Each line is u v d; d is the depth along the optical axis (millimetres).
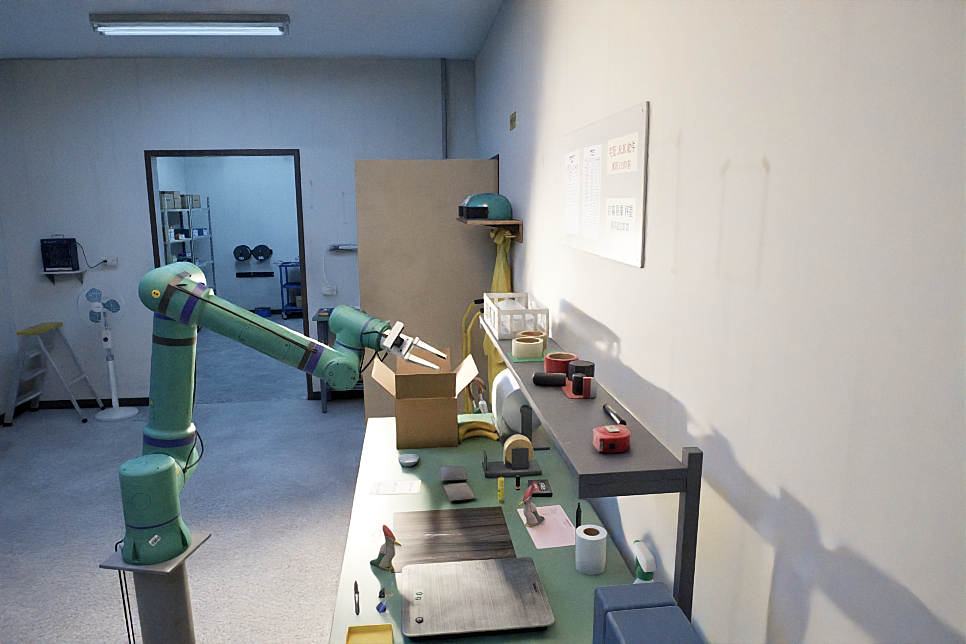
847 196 886
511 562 1655
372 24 4393
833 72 904
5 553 3300
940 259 728
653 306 1626
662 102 1526
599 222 2033
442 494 2112
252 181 10088
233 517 3718
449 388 2456
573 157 2325
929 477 751
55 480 4202
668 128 1496
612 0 1863
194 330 2022
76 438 4969
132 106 5309
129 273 5557
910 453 781
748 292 1162
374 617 1481
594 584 1605
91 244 5475
